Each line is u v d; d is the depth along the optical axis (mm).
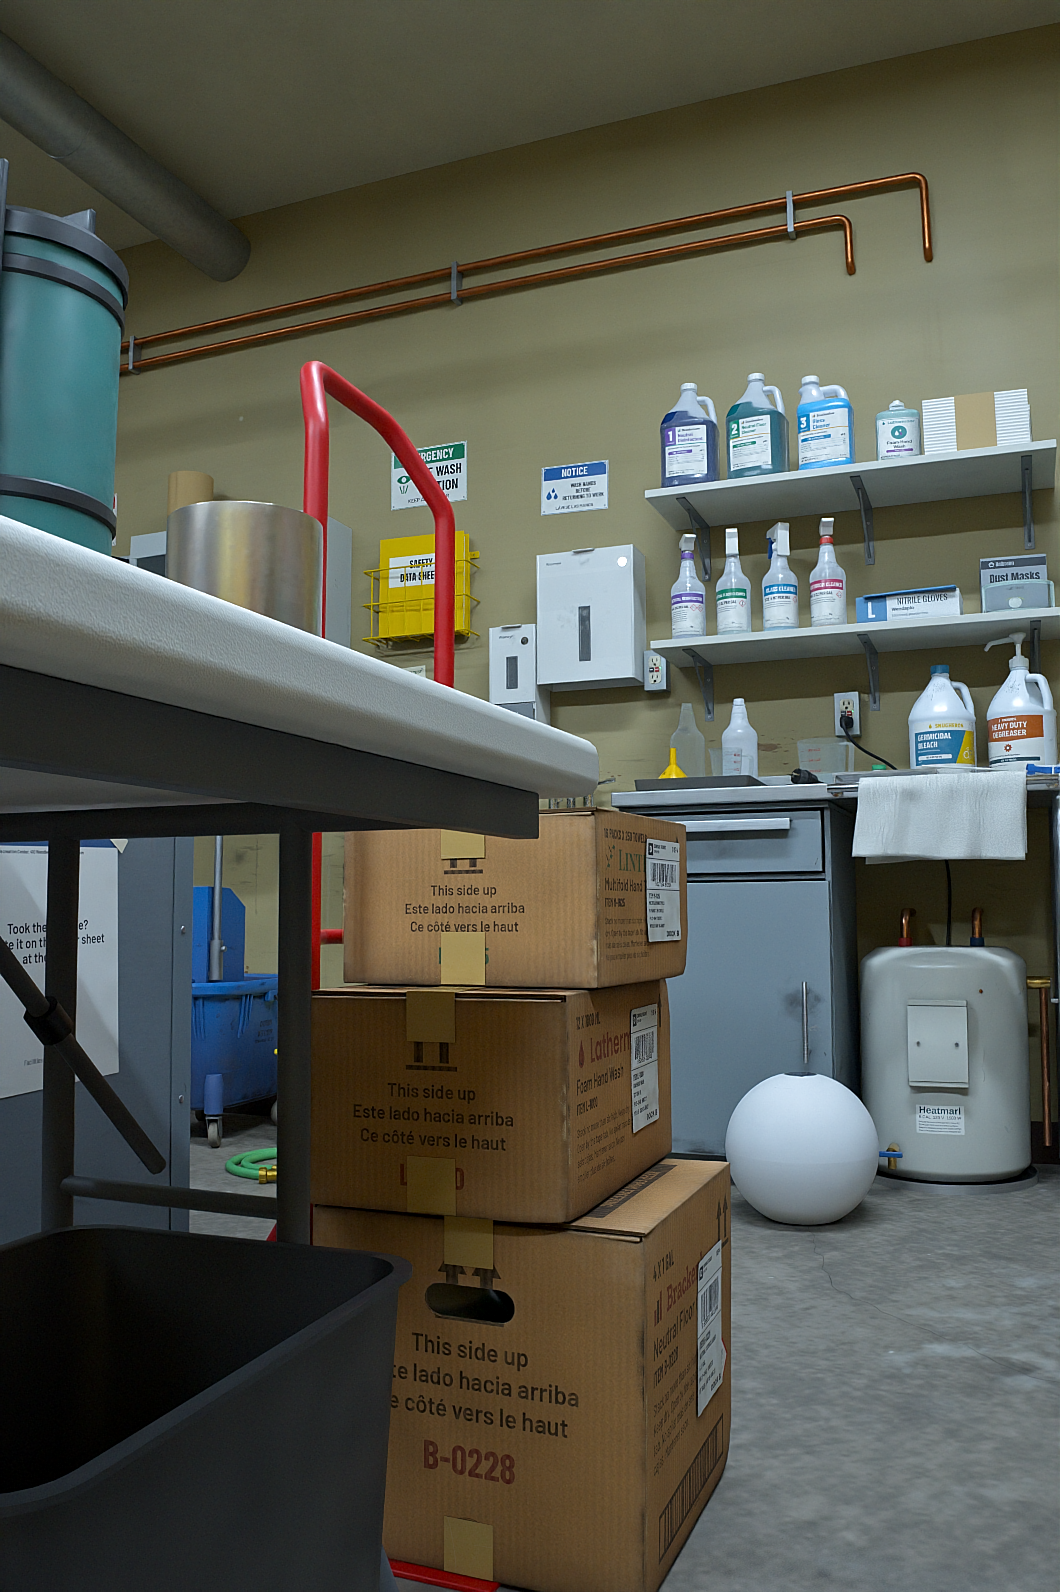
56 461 1392
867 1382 1546
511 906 1169
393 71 3296
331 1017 1154
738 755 2830
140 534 4044
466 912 1190
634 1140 1250
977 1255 2118
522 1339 1075
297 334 3876
